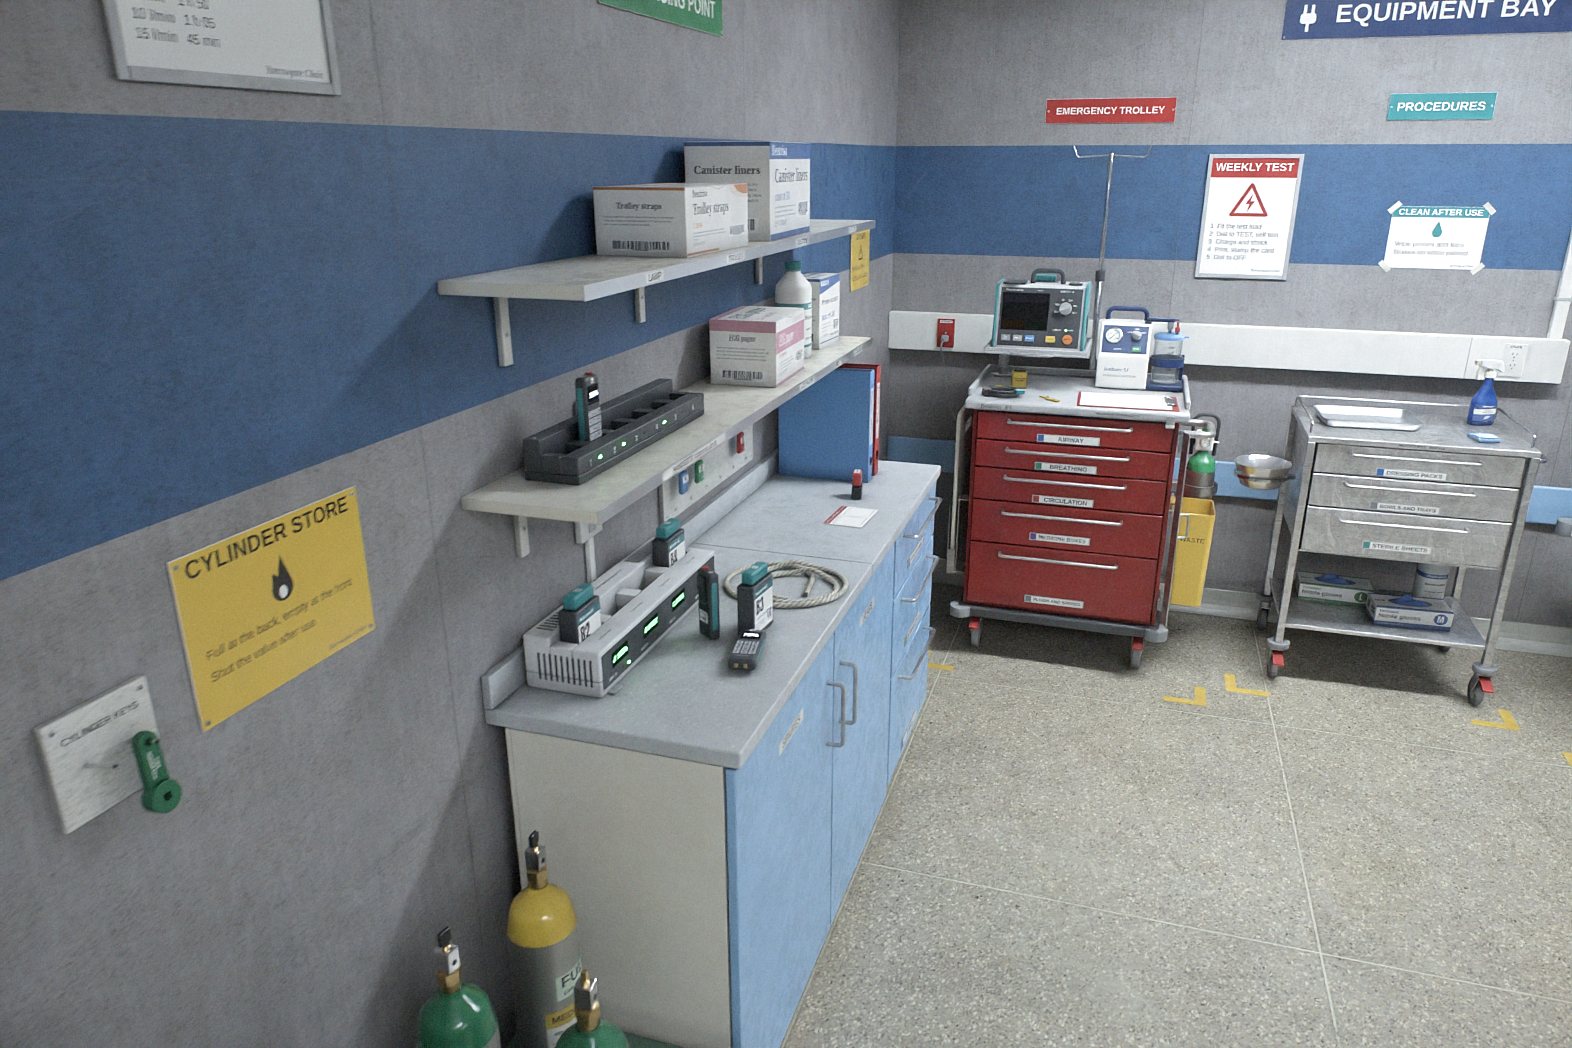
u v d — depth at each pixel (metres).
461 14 1.531
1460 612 3.784
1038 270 3.799
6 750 0.998
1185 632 4.161
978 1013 2.310
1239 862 2.803
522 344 1.771
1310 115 3.701
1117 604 3.741
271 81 1.206
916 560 2.981
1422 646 4.036
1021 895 2.680
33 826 1.031
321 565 1.368
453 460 1.621
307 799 1.391
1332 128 3.693
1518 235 3.621
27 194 0.964
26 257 0.969
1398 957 2.467
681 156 2.291
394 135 1.422
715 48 2.405
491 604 1.761
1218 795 3.098
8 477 0.974
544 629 1.824
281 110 1.234
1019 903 2.651
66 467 1.027
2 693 0.989
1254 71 3.712
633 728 1.703
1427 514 3.447
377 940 1.561
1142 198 3.951
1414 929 2.557
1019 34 3.907
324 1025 1.467
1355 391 3.931
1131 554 3.670
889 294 4.318
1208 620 4.268
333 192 1.326
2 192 0.943
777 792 1.882
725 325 2.409
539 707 1.769
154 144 1.082
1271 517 4.165
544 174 1.782
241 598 1.247
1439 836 2.907
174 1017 1.218
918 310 4.344
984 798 3.087
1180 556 3.676
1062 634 4.146
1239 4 3.663
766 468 2.987
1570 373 3.699
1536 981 2.393
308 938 1.419
